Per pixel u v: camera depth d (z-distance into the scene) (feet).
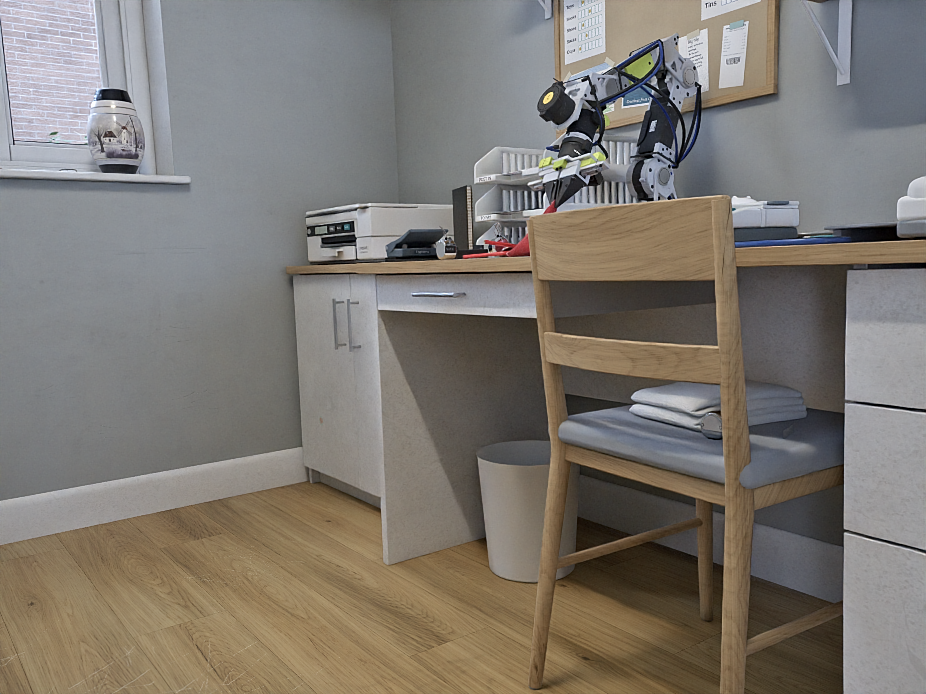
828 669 4.699
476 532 7.002
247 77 8.480
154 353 8.104
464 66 8.386
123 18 8.271
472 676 4.728
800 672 4.672
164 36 7.974
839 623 5.262
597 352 3.897
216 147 8.335
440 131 8.834
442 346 6.660
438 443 6.701
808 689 4.494
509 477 5.925
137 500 8.057
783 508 5.849
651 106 5.869
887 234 3.708
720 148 5.997
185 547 7.110
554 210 5.197
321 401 8.491
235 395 8.622
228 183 8.431
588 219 3.783
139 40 8.368
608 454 4.161
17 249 7.351
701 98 6.047
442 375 6.680
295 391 9.026
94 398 7.807
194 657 5.097
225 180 8.410
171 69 8.030
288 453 8.980
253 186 8.590
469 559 6.559
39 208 7.432
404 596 5.883
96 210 7.710
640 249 3.561
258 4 8.502
